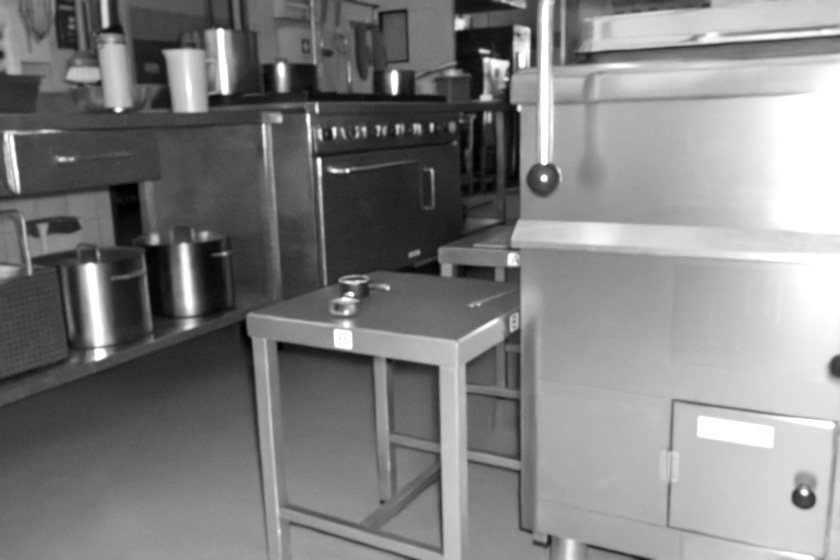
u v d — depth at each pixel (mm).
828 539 1105
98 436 2129
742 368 1096
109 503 1747
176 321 2546
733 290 1081
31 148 1907
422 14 6267
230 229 3087
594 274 1171
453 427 1131
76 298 2225
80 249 2488
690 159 1074
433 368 2620
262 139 2710
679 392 1145
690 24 1077
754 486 1117
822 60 951
